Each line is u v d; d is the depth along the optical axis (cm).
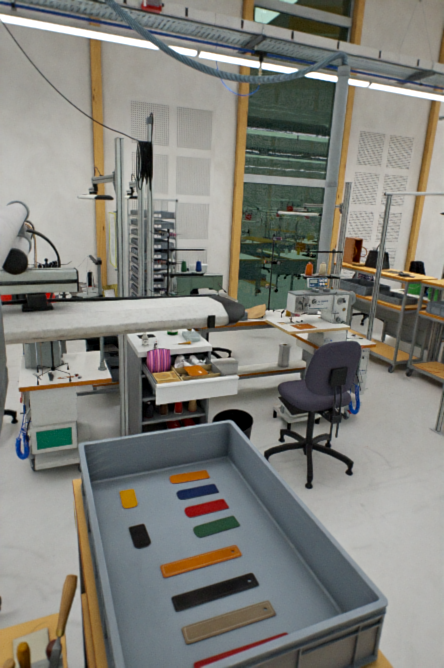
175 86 555.9
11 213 37.7
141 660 65.7
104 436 336.4
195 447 114.8
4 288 56.4
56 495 267.5
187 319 64.3
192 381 246.6
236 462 114.1
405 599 206.9
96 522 78.2
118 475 108.4
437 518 263.0
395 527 253.8
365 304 589.4
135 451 108.4
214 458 118.1
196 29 375.0
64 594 82.9
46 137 517.6
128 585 78.4
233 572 82.2
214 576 81.2
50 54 496.7
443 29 679.9
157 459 111.4
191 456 115.1
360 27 617.8
